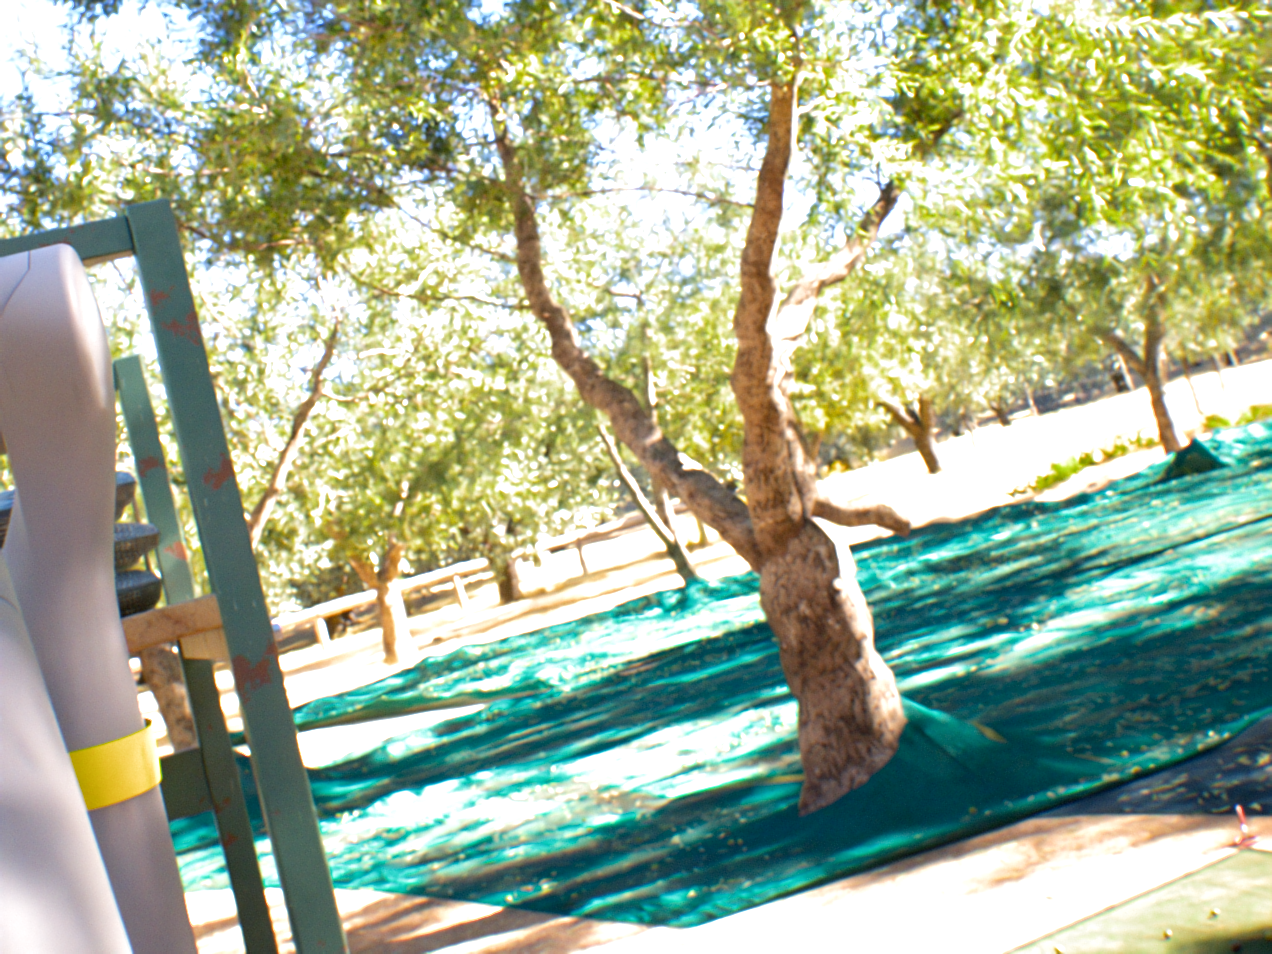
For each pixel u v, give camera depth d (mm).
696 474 5999
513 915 5405
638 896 5168
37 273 523
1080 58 4467
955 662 8150
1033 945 3700
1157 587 8792
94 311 537
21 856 223
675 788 6849
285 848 988
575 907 5238
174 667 10245
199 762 1545
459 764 9522
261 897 1527
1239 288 19353
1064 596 9483
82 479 525
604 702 10577
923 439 34400
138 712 533
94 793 511
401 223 9099
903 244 12512
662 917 4822
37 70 9992
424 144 5239
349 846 7695
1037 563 11672
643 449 6148
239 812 1540
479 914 5556
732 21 4609
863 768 5455
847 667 5526
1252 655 6235
